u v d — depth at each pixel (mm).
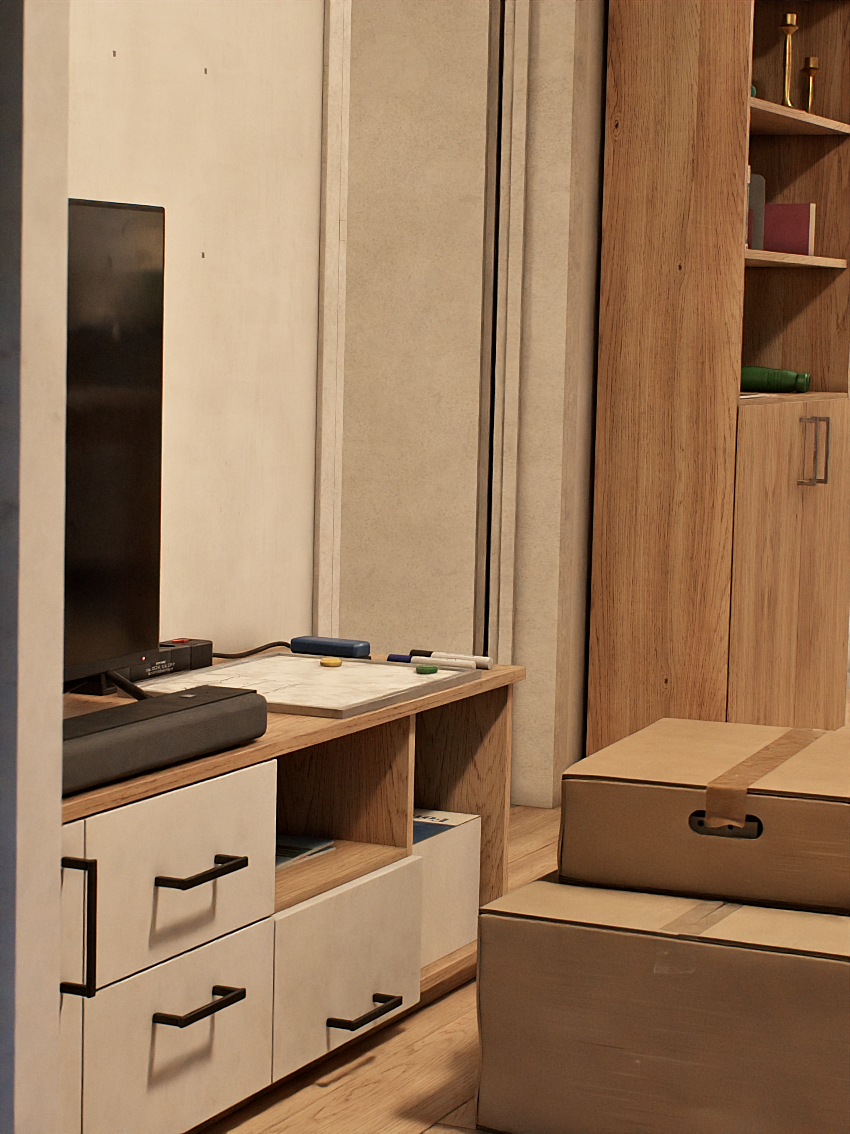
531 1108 2899
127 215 3000
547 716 4875
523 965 2889
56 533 1787
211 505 3633
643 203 4864
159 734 2697
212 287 3596
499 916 2899
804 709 5297
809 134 5496
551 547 4843
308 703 3162
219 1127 2937
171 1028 2745
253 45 3660
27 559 1754
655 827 2983
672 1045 2819
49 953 1813
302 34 3793
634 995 2834
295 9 3768
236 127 3630
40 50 1729
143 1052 2694
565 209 4776
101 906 2598
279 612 3843
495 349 5125
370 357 4910
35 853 1787
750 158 5569
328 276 3893
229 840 2836
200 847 2777
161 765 2715
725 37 4769
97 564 2988
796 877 2927
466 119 4821
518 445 4851
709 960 2792
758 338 5594
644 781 2987
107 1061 2628
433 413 4889
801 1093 2759
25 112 1717
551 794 4884
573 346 4835
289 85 3766
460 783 3640
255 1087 2931
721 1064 2796
